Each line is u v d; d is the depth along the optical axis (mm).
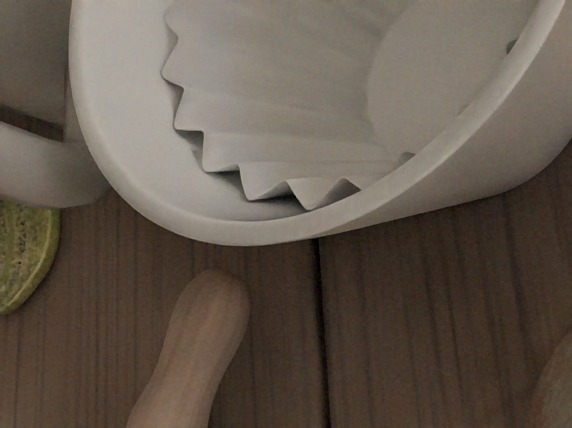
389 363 218
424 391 211
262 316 243
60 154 198
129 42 196
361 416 219
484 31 212
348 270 230
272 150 196
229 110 199
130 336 269
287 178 185
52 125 288
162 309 265
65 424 276
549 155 196
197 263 261
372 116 224
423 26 222
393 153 218
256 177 180
